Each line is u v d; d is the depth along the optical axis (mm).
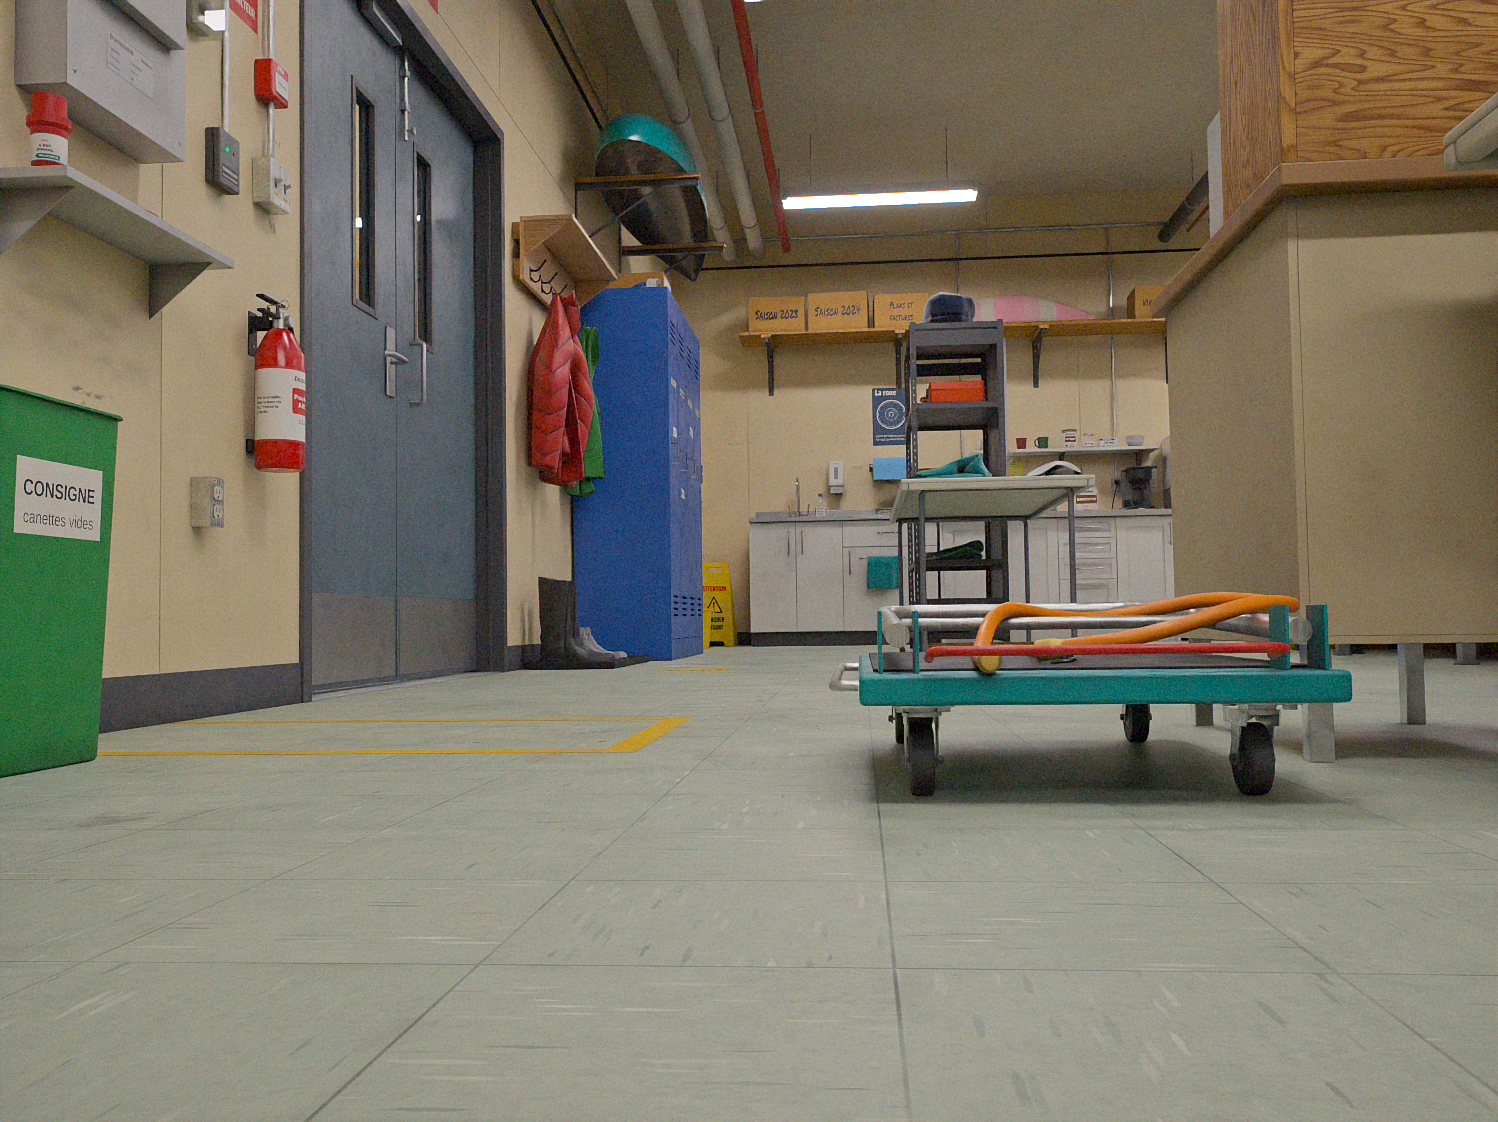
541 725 2350
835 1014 609
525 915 825
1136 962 693
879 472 9313
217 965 715
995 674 1253
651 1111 492
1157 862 971
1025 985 653
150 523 2503
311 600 3201
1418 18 1571
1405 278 1592
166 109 2419
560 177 6080
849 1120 481
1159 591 8684
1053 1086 513
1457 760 1605
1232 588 1868
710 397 9607
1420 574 1574
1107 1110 487
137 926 812
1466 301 1584
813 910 827
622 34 6790
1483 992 632
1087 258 9406
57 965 721
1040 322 8948
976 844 1058
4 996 662
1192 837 1078
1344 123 1573
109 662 2359
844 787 1426
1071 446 9175
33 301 2162
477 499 4958
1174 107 7881
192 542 2659
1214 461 1950
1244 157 1727
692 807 1290
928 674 1260
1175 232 9131
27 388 2141
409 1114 493
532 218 5185
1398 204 1597
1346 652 5488
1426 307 1588
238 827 1206
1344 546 1584
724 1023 598
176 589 2593
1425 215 1593
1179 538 2170
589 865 991
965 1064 539
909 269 9518
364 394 3843
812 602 8860
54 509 1733
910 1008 617
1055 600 8735
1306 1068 530
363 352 3842
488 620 4918
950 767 1601
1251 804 1259
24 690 1678
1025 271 9441
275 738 2161
